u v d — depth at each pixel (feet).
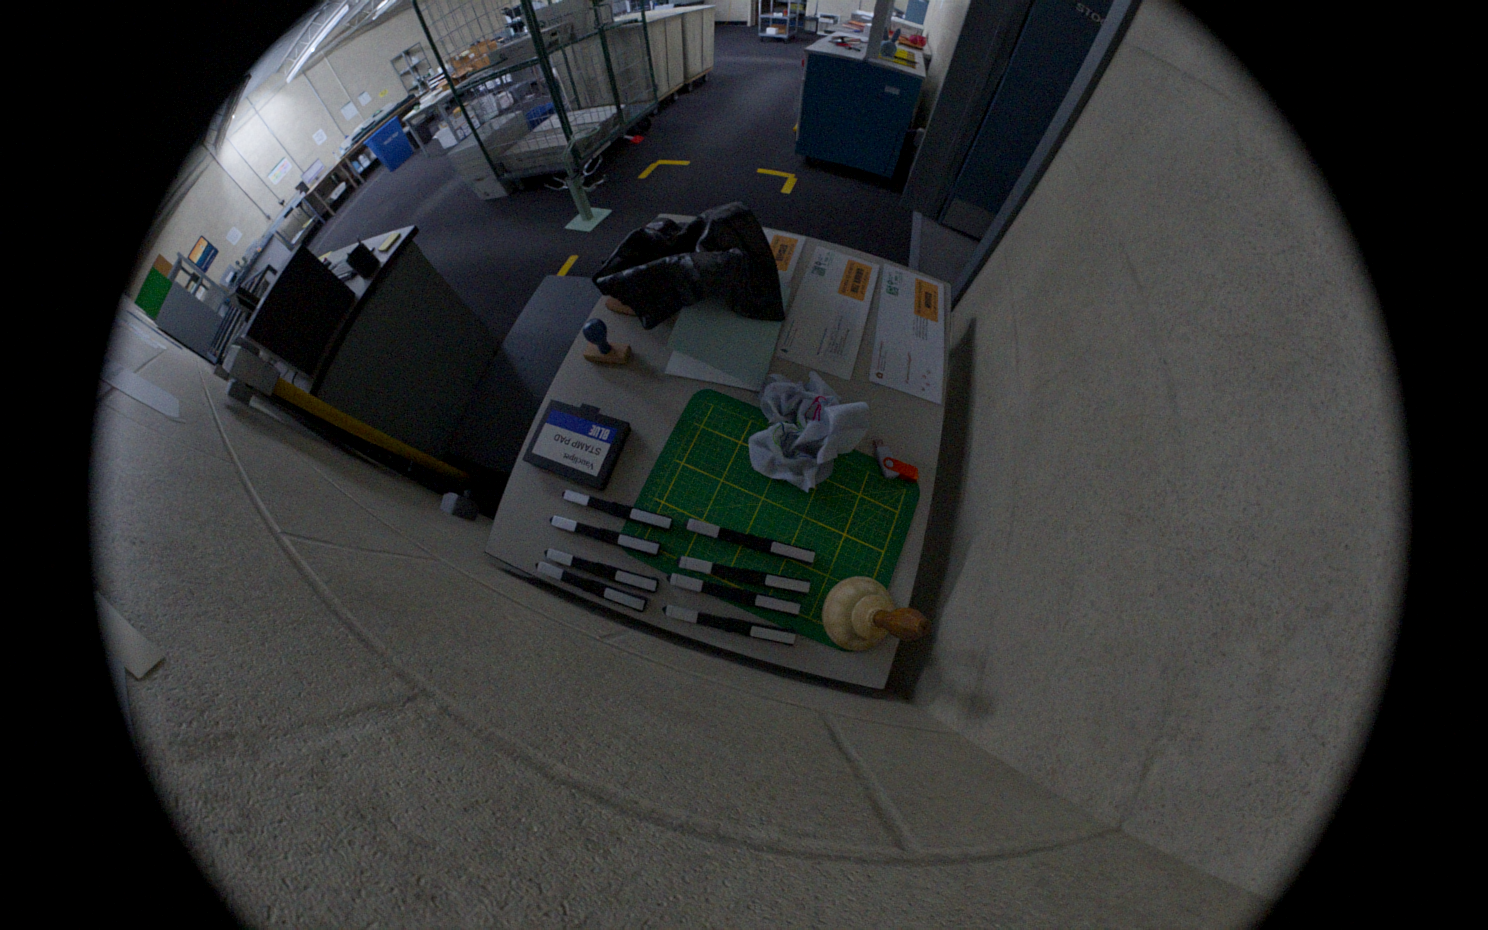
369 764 0.169
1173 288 0.400
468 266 4.960
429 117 8.685
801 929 0.186
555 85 2.881
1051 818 0.375
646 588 1.278
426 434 3.630
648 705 0.660
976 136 3.232
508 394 4.054
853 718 0.947
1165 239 0.380
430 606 0.621
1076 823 0.337
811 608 1.297
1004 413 1.259
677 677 0.911
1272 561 0.175
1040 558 0.872
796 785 0.490
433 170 6.401
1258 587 0.197
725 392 1.472
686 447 1.413
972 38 1.634
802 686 1.211
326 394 2.003
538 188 5.452
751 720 0.752
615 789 0.351
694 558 1.329
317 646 0.249
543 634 0.830
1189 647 0.319
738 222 1.357
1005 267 1.347
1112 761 0.383
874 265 1.639
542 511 1.366
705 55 5.671
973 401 1.567
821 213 5.097
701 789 0.415
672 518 1.319
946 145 3.655
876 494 1.383
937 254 4.971
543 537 1.345
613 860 0.229
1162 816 0.203
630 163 5.526
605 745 0.449
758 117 6.057
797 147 5.008
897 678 1.533
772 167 5.431
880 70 2.951
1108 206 0.570
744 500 1.374
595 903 0.168
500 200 5.441
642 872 0.226
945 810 0.443
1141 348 0.546
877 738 0.802
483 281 4.839
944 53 2.587
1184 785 0.198
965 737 0.898
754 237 1.414
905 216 5.175
